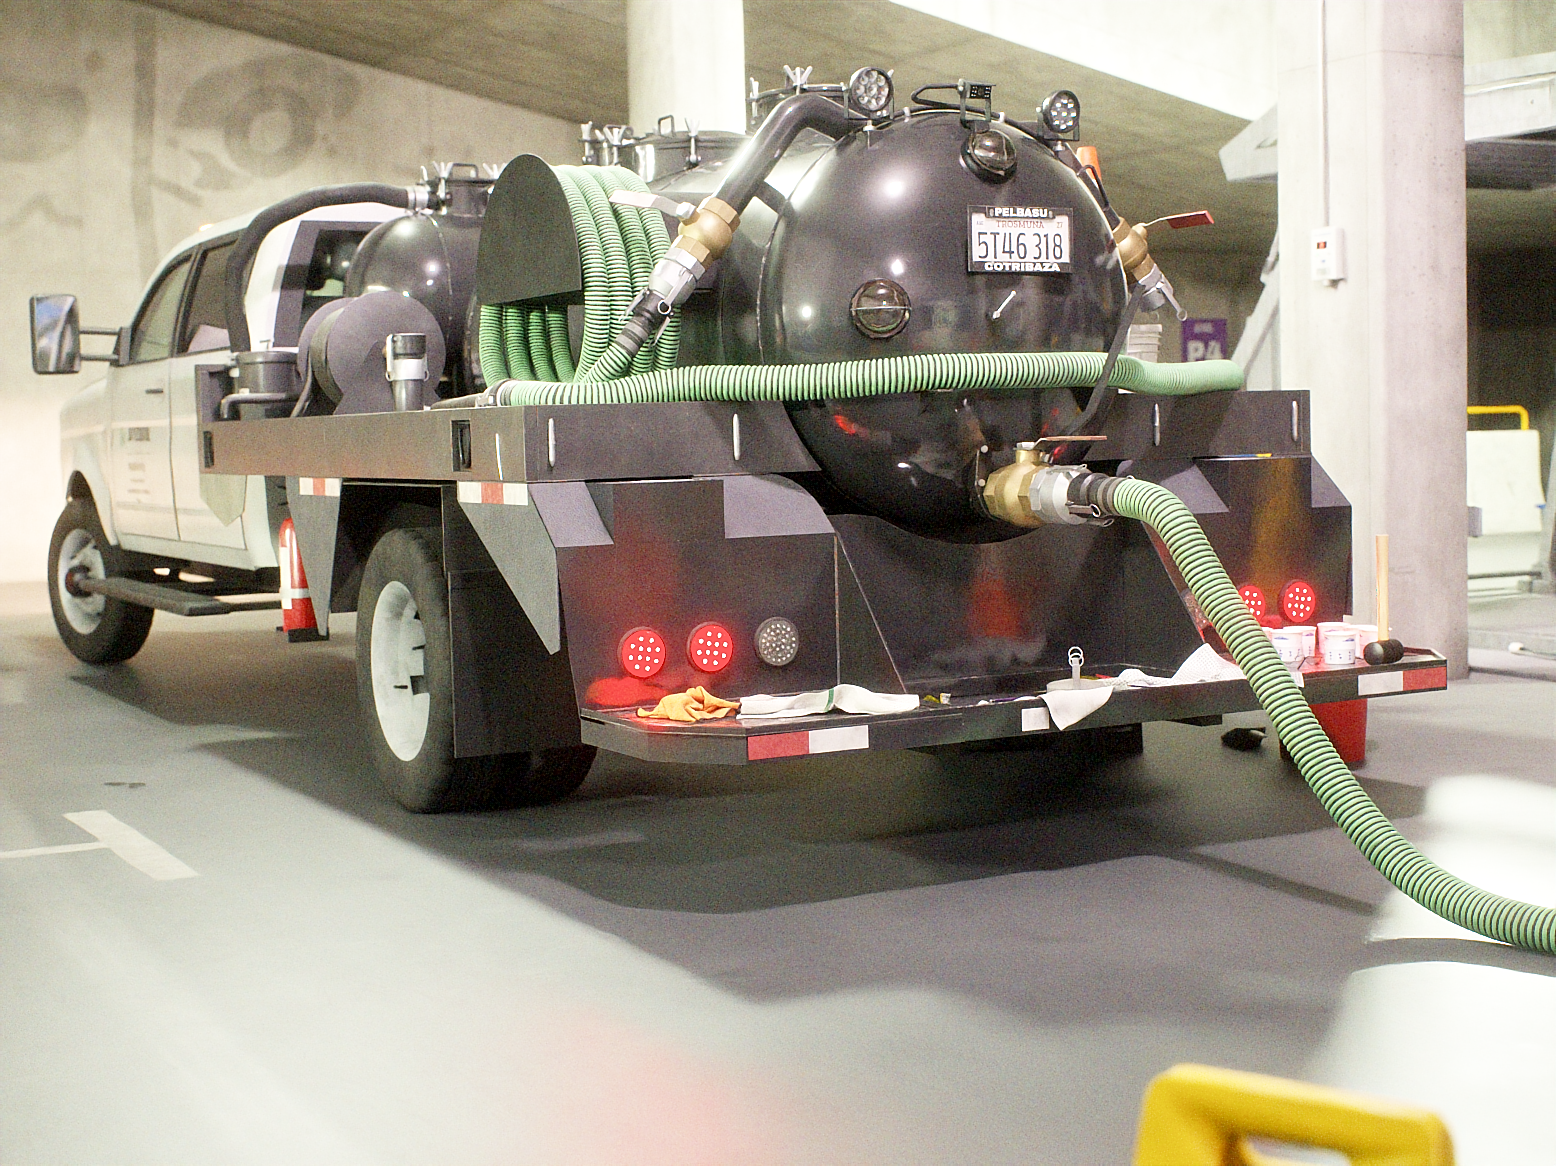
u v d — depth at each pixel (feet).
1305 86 29.291
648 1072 12.342
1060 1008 13.453
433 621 20.014
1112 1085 11.871
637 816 20.529
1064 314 18.835
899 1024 13.193
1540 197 59.617
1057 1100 11.636
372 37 58.718
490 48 57.904
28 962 15.333
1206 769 22.366
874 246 18.253
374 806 21.460
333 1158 10.999
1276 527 20.514
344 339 23.502
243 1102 11.967
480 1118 11.587
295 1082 12.318
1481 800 20.168
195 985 14.572
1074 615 19.765
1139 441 20.418
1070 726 17.264
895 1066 12.333
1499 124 32.448
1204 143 55.908
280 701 30.242
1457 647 29.180
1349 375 28.883
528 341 20.817
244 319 26.222
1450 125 28.684
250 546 27.721
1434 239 28.645
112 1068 12.678
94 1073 12.586
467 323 24.814
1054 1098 11.672
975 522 19.527
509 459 17.865
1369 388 28.576
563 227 18.831
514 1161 10.888
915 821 19.895
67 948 15.732
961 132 18.831
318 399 24.499
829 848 18.735
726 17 43.902
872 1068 12.306
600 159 24.851
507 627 19.636
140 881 18.076
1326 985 13.816
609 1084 12.134
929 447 18.595
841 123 18.999
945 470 18.753
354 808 21.374
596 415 17.856
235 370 26.251
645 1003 13.831
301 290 27.496
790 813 20.476
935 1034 12.957
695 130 22.528
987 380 18.206
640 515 17.468
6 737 27.231
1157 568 19.556
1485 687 28.297
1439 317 28.750
